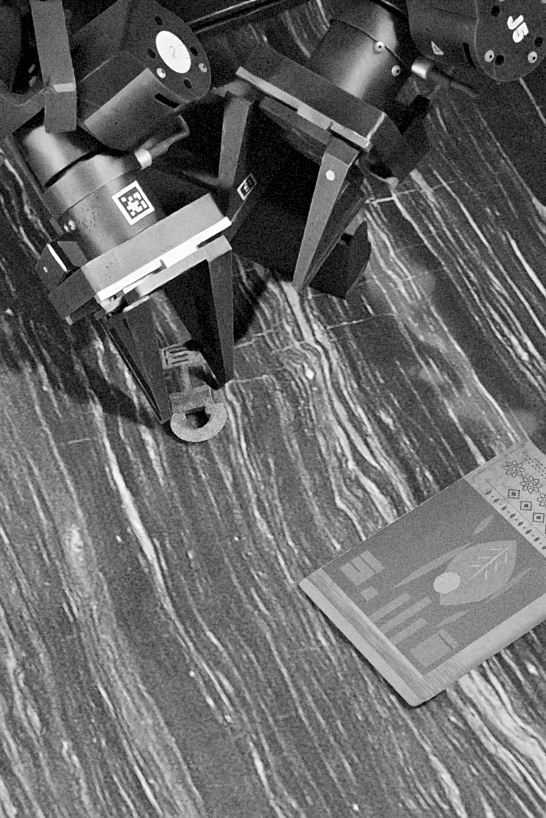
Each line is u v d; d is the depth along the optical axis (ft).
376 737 3.176
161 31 3.180
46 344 3.701
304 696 3.223
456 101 4.132
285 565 3.387
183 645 3.284
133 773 3.133
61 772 3.133
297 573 3.376
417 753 3.158
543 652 3.279
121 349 3.503
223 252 3.381
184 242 3.353
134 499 3.474
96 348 3.695
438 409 3.607
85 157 3.341
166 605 3.334
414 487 3.494
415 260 3.843
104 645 3.283
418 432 3.572
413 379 3.651
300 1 4.311
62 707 3.208
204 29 4.217
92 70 3.137
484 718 3.199
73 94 3.158
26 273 3.815
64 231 3.664
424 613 3.265
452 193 3.960
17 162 4.009
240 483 3.497
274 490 3.488
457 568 3.322
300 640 3.291
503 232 3.892
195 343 3.597
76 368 3.664
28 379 3.646
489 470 3.454
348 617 3.258
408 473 3.513
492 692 3.230
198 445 3.551
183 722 3.191
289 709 3.208
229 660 3.266
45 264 3.646
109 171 3.313
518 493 3.422
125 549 3.406
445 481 3.503
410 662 3.205
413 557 3.336
